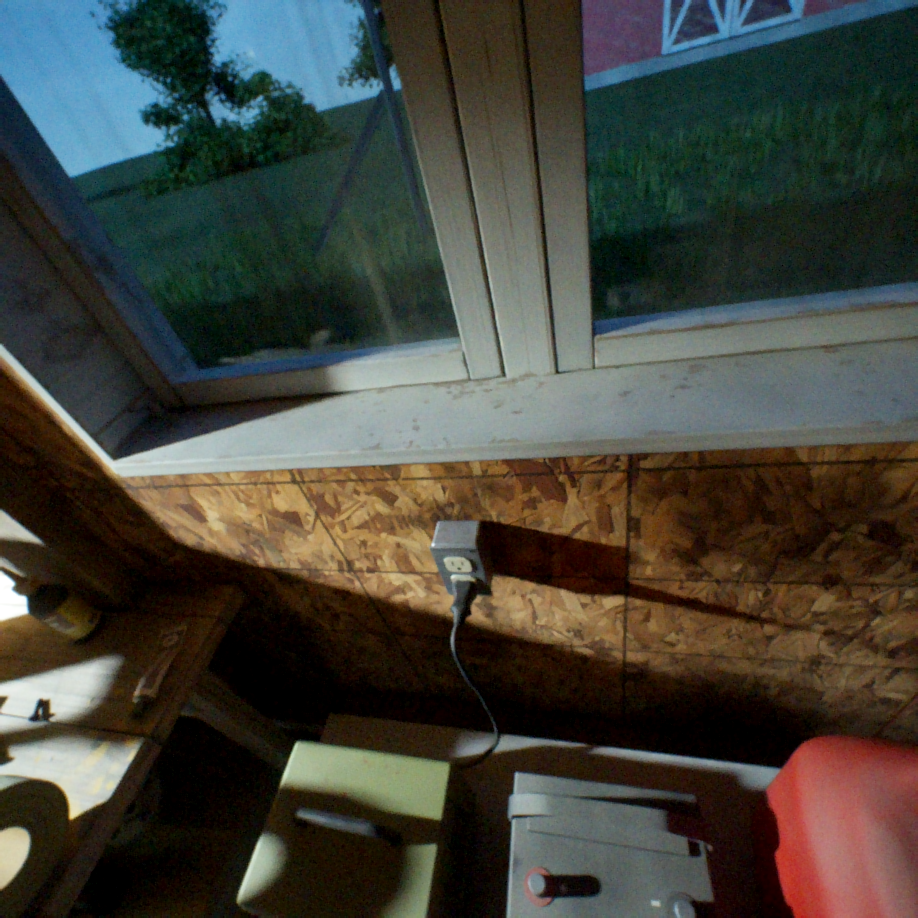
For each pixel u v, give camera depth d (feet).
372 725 2.585
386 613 2.659
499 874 2.002
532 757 2.297
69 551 2.483
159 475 2.128
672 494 1.642
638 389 1.619
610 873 1.559
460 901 1.879
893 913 1.099
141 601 2.789
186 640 2.498
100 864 3.028
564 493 1.736
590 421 1.549
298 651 3.302
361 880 1.680
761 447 1.391
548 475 1.687
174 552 2.615
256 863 1.790
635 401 1.574
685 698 2.712
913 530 1.556
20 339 1.764
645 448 1.471
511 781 2.243
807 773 1.412
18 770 2.158
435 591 2.393
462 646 2.774
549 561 2.041
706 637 2.230
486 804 2.197
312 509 2.095
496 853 2.056
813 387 1.431
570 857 1.611
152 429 2.238
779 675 2.347
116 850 3.240
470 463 1.717
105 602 2.779
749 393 1.476
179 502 2.253
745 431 1.365
